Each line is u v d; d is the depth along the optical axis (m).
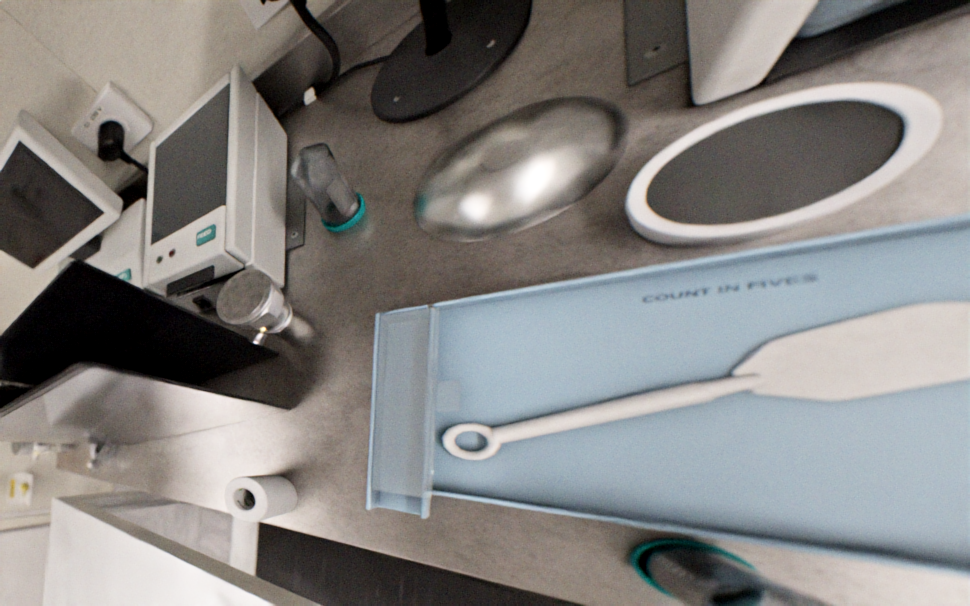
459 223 0.255
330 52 0.313
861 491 0.145
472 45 0.257
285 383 0.360
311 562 0.875
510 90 0.249
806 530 0.152
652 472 0.182
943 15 0.145
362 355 0.307
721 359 0.170
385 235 0.301
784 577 0.163
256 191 0.326
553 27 0.235
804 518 0.153
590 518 0.189
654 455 0.182
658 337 0.184
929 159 0.148
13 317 1.258
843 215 0.160
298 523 0.337
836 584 0.155
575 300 0.207
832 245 0.150
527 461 0.216
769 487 0.159
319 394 0.333
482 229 0.248
